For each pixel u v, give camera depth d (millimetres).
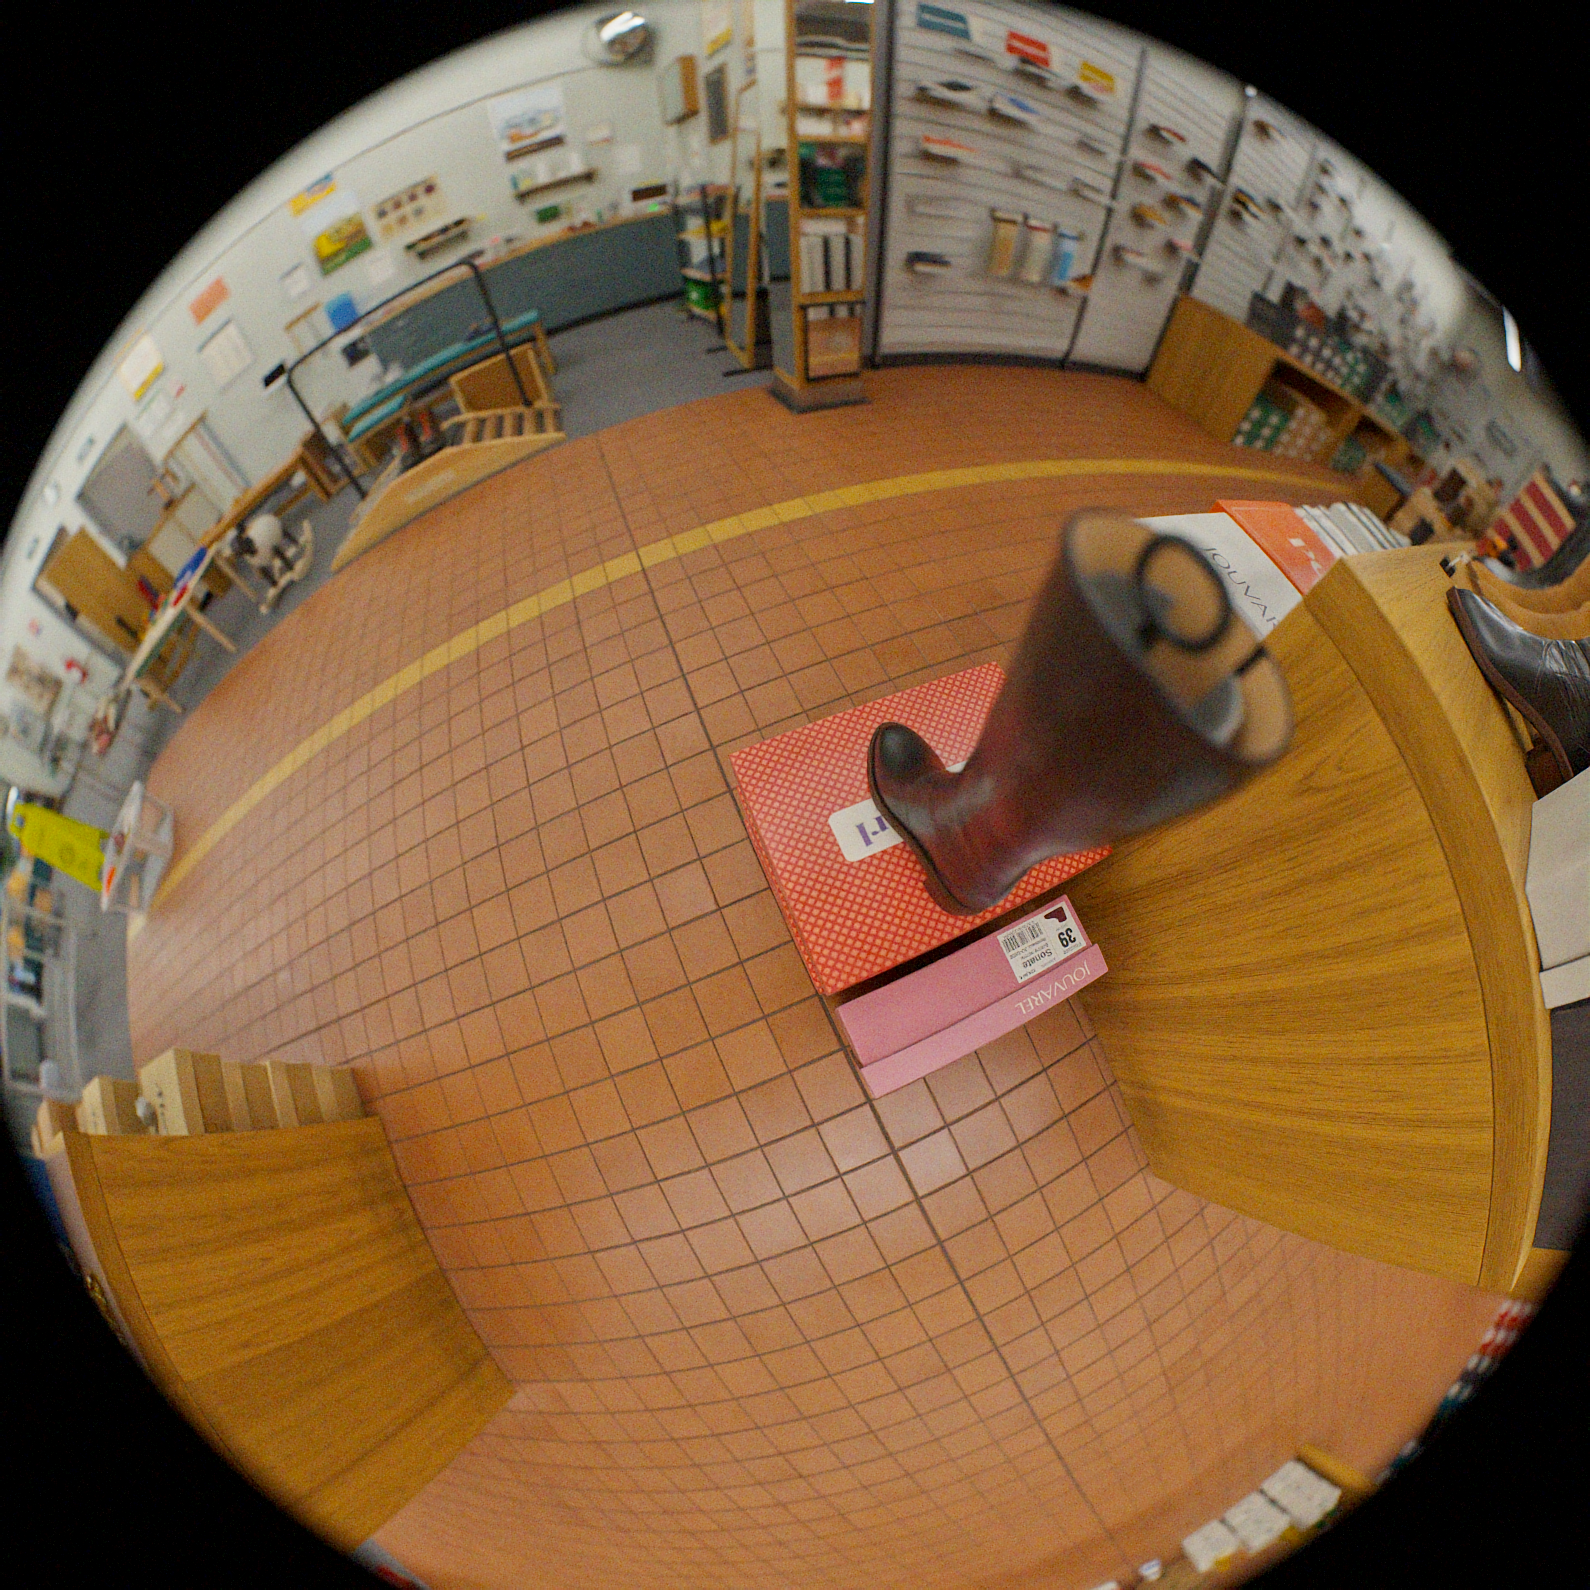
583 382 1835
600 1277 668
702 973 879
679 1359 606
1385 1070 235
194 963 813
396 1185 671
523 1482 367
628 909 917
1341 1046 295
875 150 639
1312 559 508
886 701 647
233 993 800
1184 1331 560
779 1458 500
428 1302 527
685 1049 835
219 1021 762
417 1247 610
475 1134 756
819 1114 795
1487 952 131
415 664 1149
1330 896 297
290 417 1652
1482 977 135
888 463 1400
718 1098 805
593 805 989
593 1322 626
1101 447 1544
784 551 1233
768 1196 743
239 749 1096
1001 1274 674
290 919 889
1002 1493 410
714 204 1416
